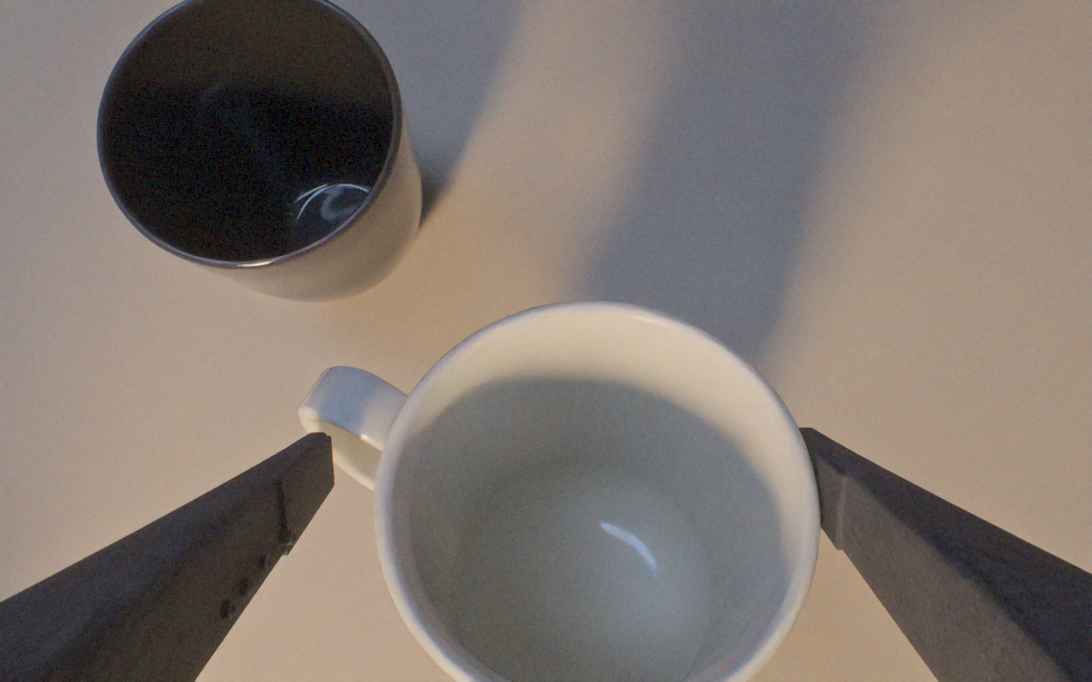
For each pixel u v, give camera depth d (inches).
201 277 11.98
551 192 12.23
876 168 12.31
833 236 12.13
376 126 10.70
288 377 11.73
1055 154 12.36
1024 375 11.78
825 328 11.88
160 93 8.97
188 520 4.49
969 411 11.68
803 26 12.71
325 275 8.91
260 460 11.52
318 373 11.74
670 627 8.75
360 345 11.81
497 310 11.91
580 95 12.50
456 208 12.18
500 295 11.95
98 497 11.42
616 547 9.29
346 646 11.09
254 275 8.26
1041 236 12.14
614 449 8.67
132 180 8.54
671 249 12.08
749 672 5.03
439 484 6.93
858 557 5.07
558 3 12.76
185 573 3.99
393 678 11.02
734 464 6.87
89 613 3.41
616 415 7.89
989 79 12.57
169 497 11.43
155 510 11.40
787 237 12.12
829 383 11.74
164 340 11.81
